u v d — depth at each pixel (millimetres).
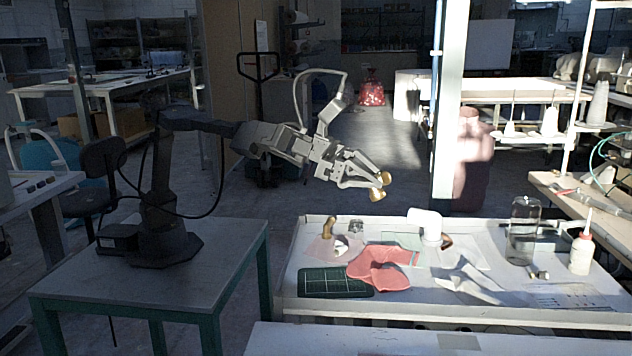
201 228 1333
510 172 4224
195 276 1069
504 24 6787
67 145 3186
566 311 866
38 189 1843
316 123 6452
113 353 1953
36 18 7447
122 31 8751
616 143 1541
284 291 1002
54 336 1075
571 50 11322
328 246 1204
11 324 1815
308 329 909
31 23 7335
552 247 1135
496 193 3703
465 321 901
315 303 927
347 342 868
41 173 2061
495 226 1292
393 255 1139
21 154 3091
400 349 845
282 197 3743
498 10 8519
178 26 9332
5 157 5252
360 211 3410
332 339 878
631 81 3750
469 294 957
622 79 3829
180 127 936
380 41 11974
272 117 5202
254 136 824
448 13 1552
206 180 4231
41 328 1059
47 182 1907
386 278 1013
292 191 3877
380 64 9346
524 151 4916
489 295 929
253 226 1337
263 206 3560
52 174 2041
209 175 4378
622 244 1093
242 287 2433
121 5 9321
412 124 6458
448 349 842
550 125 1683
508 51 6910
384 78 9435
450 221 1303
